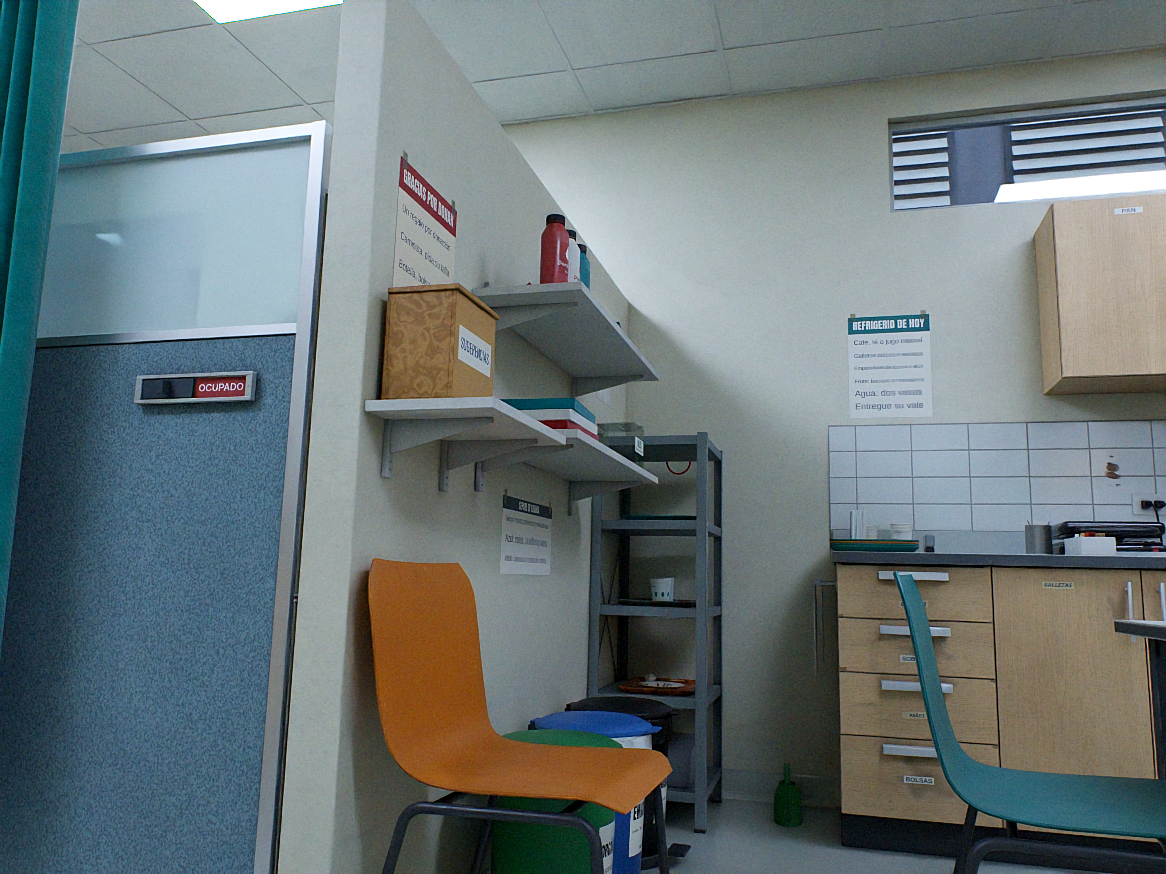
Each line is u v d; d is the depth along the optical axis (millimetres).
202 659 1626
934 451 3367
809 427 3510
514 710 2361
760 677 3412
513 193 2423
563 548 2815
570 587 2882
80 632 1706
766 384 3582
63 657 1708
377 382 1678
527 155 4033
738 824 2997
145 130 4245
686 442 3097
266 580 1617
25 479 1800
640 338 3754
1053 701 2628
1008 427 3311
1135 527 2813
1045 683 2640
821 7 3206
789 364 3570
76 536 1744
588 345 2533
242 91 3875
